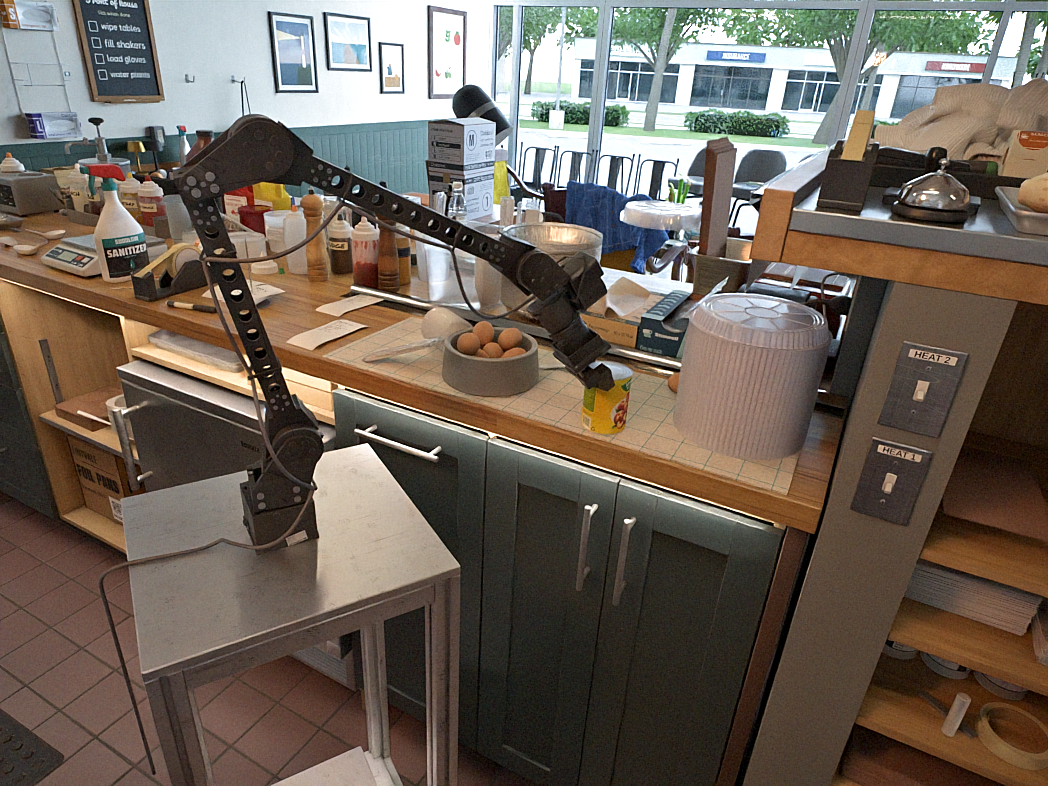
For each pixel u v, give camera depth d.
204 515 1.043
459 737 1.658
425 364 1.350
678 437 1.128
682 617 1.203
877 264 0.819
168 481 1.822
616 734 1.384
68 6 3.641
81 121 3.841
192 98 4.390
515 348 1.267
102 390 2.284
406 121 6.270
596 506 1.189
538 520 1.284
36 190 2.330
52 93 3.679
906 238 0.792
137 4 3.938
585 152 7.027
